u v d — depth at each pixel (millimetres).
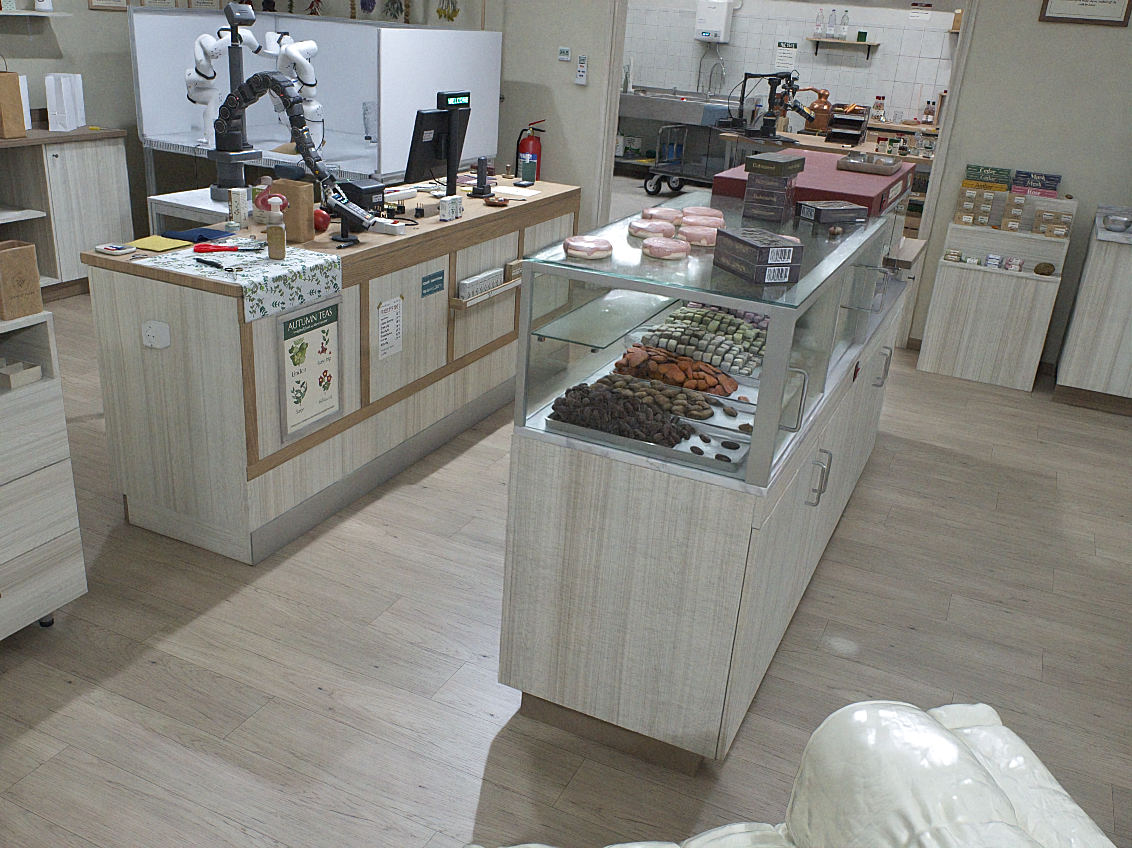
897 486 4138
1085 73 5152
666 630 2320
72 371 4675
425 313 3848
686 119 10855
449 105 3927
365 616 3003
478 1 6411
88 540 3293
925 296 5834
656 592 2298
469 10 6456
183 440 3167
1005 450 4587
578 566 2367
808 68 10784
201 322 2972
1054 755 2638
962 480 4241
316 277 3181
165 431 3189
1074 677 2971
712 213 2648
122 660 2729
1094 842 1247
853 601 3279
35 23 5692
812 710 2740
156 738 2458
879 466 4316
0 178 5532
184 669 2712
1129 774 2589
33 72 5747
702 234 2386
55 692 2589
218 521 3219
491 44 5912
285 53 5219
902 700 2810
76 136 5464
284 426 3197
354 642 2879
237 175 3900
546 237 4682
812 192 3038
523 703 2619
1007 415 5020
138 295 3046
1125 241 4835
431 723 2581
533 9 6275
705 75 11265
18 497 2547
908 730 1354
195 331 2994
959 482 4220
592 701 2480
